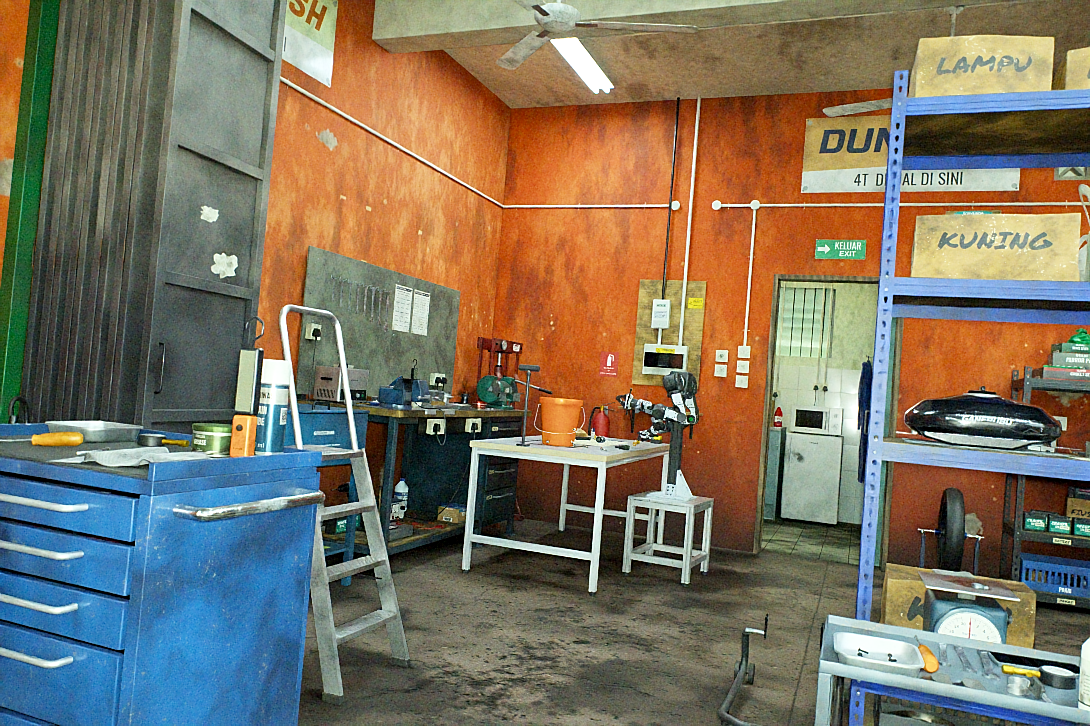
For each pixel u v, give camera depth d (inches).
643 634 144.84
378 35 194.01
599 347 254.14
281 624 66.11
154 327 108.34
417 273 221.48
